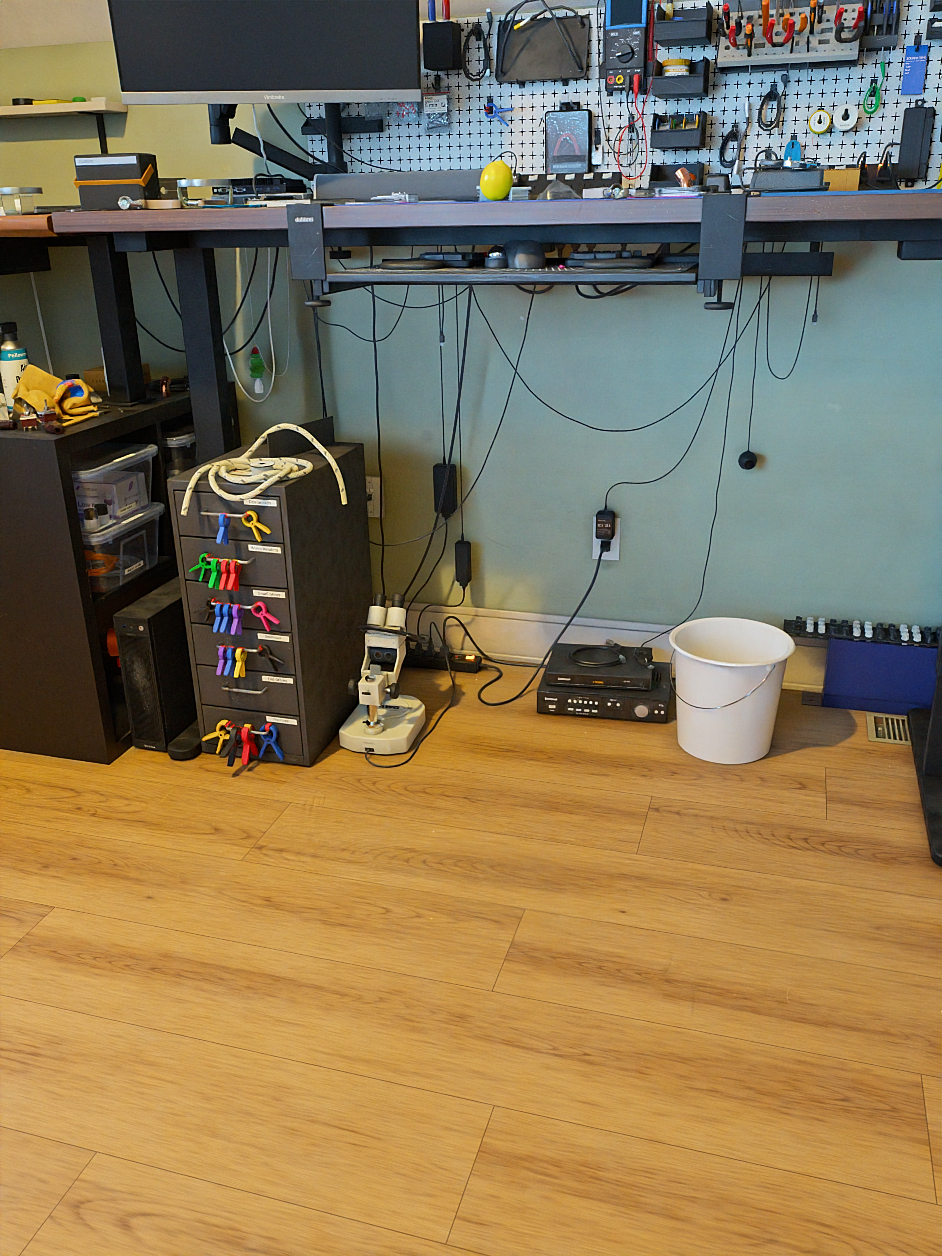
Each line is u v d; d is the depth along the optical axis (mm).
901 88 2189
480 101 2446
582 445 2696
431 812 2233
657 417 2615
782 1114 1481
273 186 2404
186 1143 1457
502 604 2927
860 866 2022
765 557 2664
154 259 2764
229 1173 1410
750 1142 1439
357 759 2453
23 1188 1395
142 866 2072
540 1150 1434
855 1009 1669
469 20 2390
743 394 2535
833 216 1671
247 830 2184
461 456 2802
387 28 2143
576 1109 1497
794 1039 1612
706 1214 1338
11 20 2669
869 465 2511
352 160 2580
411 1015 1677
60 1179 1407
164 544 2632
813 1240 1302
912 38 2161
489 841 2128
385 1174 1403
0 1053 1620
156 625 2407
